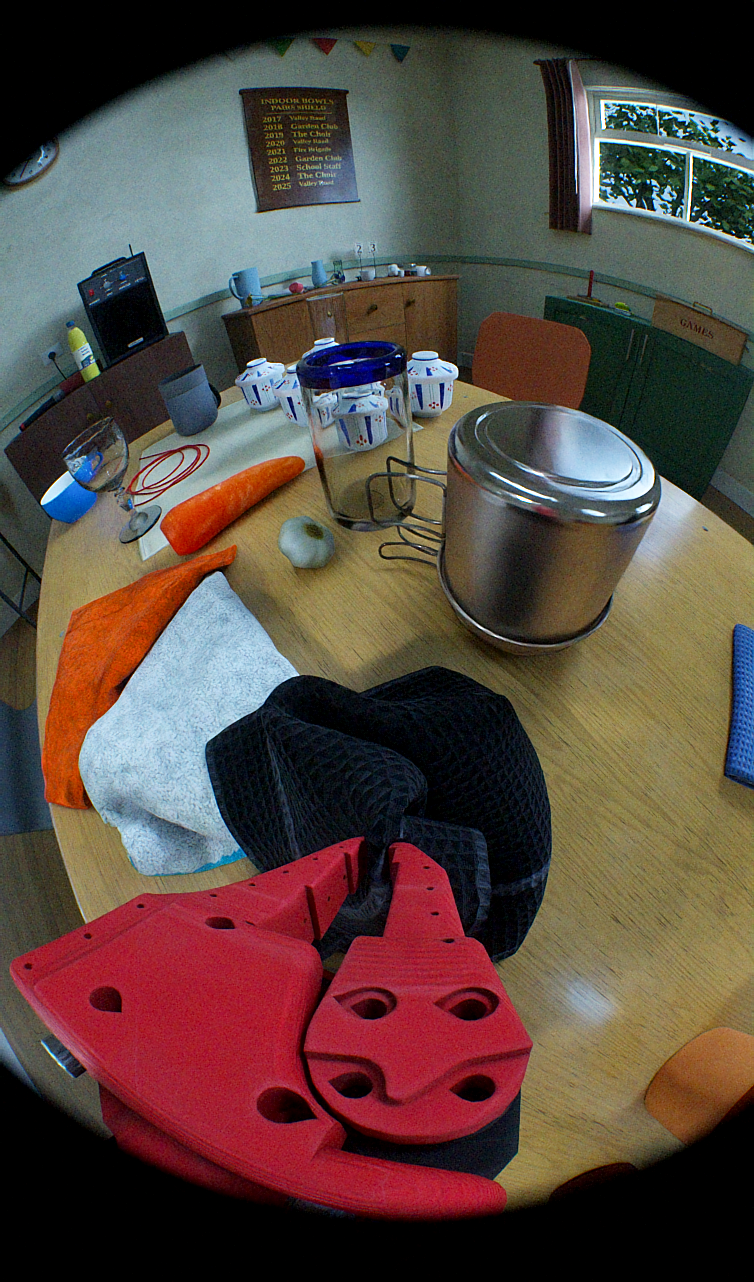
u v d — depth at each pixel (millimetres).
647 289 1064
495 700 161
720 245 541
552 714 213
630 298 1193
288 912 55
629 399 1371
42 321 625
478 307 2010
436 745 135
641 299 1147
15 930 431
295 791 127
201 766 163
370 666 241
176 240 797
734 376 834
